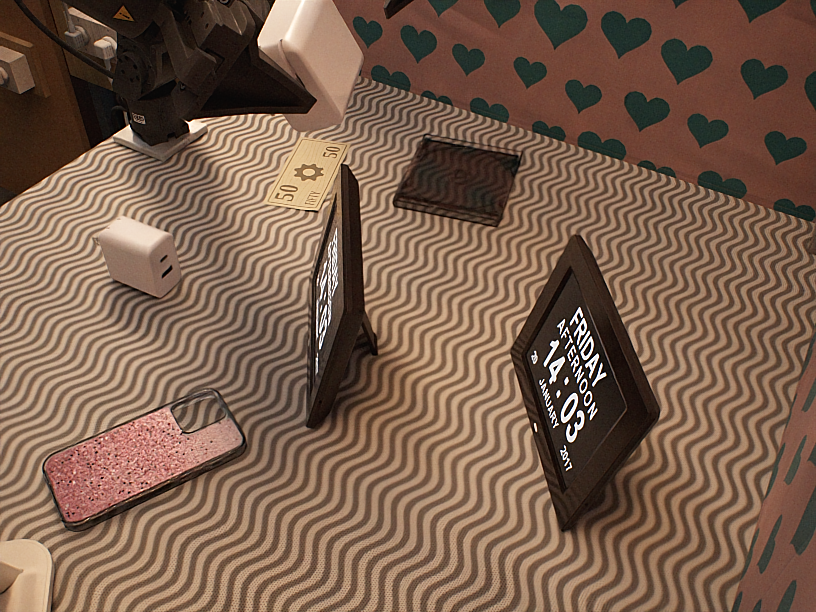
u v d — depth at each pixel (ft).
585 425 1.986
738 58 2.759
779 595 1.469
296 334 2.496
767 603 1.541
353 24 3.495
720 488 2.144
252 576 1.925
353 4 3.430
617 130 3.162
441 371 2.407
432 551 1.987
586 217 2.963
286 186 3.035
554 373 2.177
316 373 2.242
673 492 2.131
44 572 1.846
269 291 2.629
